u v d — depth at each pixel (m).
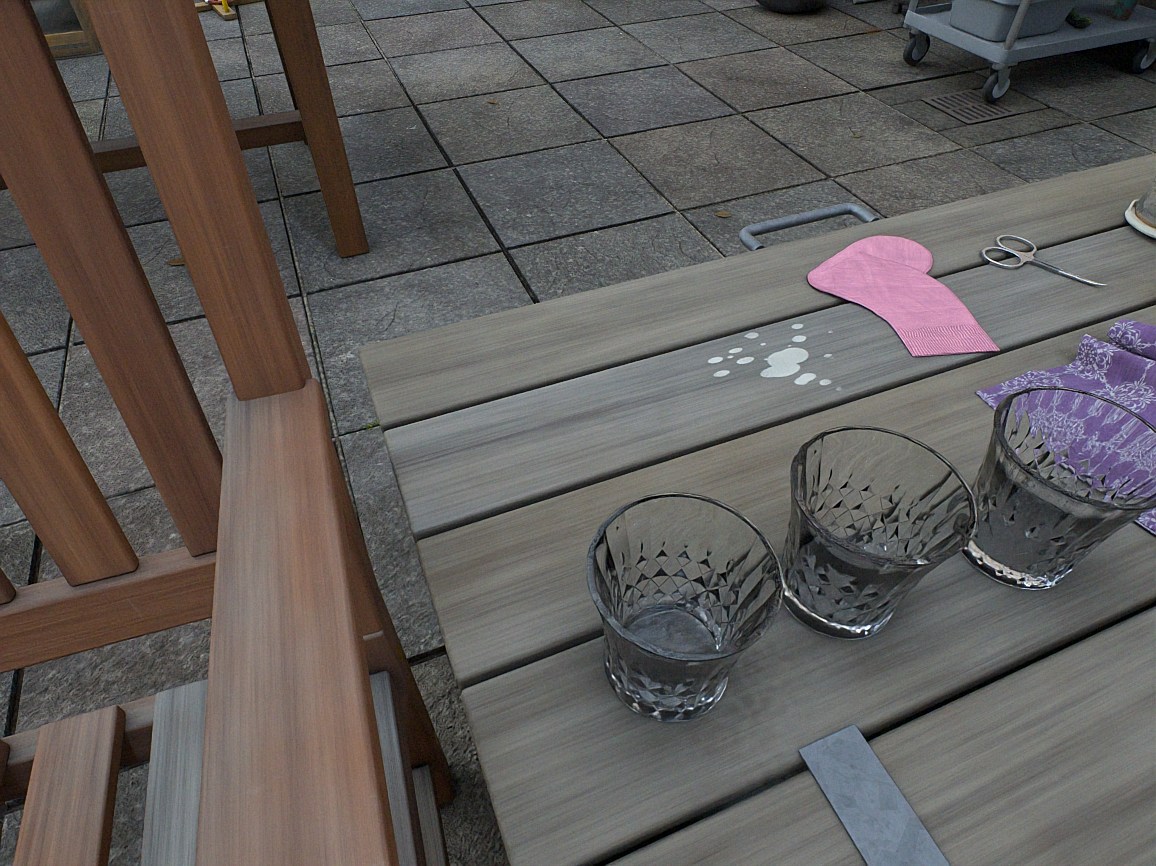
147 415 0.407
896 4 2.900
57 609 0.444
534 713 0.375
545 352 0.583
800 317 0.614
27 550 1.098
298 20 1.315
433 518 0.466
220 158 0.340
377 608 0.511
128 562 0.449
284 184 1.928
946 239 0.700
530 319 0.615
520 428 0.523
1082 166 1.962
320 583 0.319
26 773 0.516
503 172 1.967
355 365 1.398
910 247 0.686
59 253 0.354
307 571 0.323
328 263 1.654
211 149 0.337
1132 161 0.813
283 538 0.336
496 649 0.401
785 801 0.344
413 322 1.494
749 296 0.636
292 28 1.320
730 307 0.624
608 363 0.575
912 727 0.369
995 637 0.404
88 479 0.418
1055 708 0.375
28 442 0.394
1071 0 2.209
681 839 0.333
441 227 1.764
